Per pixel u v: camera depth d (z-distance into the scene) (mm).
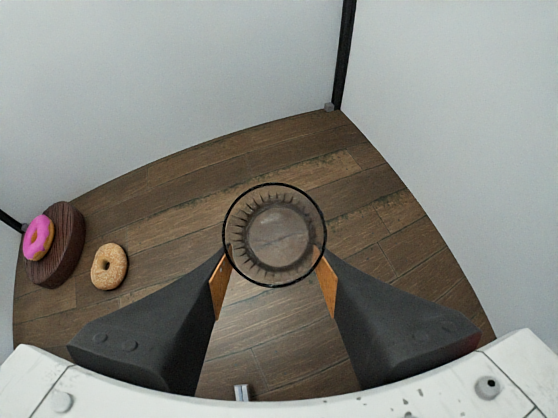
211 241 350
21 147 235
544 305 147
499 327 227
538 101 120
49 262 271
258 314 290
